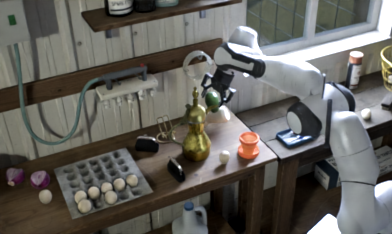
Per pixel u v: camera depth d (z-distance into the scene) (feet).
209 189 6.149
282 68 4.744
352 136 4.214
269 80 4.892
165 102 6.895
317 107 4.420
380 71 8.568
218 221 8.064
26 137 6.109
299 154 6.683
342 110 4.503
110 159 6.085
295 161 6.835
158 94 6.783
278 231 7.544
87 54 5.979
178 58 6.458
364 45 8.099
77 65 5.966
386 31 8.282
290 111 4.491
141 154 6.334
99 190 5.550
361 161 4.223
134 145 6.504
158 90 6.749
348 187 4.313
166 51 6.329
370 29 8.442
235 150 6.357
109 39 6.002
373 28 8.465
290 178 6.984
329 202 8.464
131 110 6.674
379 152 9.152
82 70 5.938
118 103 6.015
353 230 4.170
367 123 7.204
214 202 8.098
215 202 8.102
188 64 6.581
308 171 9.317
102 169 5.909
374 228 4.190
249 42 5.520
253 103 7.698
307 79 4.515
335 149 4.325
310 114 4.377
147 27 6.171
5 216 5.422
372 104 7.648
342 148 4.259
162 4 5.604
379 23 8.381
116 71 6.130
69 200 5.513
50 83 5.799
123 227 7.805
